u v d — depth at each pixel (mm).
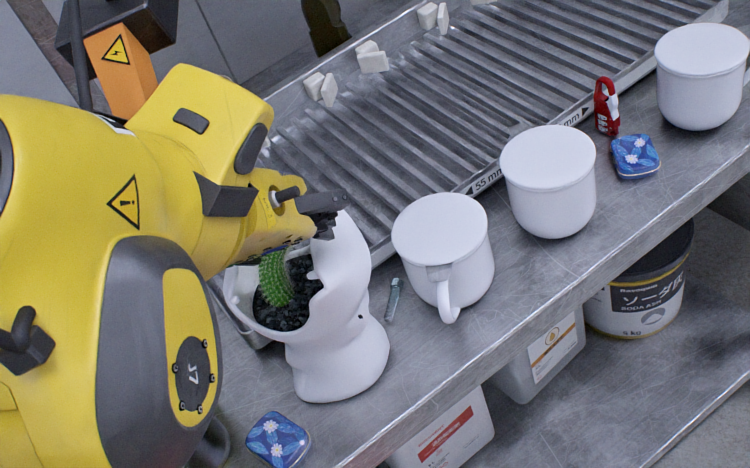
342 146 972
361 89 1049
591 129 888
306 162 969
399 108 994
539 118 884
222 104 404
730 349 1358
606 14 1011
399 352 743
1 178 261
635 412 1327
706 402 1303
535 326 745
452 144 914
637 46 916
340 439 694
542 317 743
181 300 319
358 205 885
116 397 285
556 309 751
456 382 716
